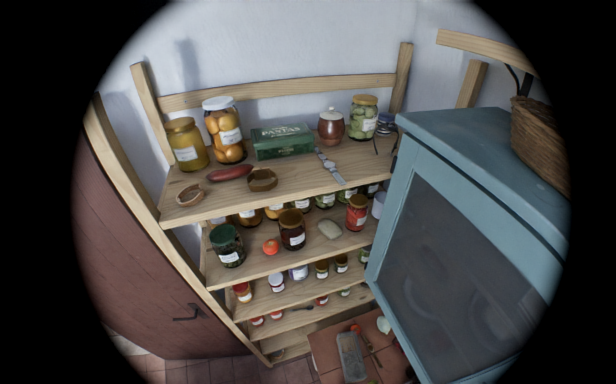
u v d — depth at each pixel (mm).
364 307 1596
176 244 553
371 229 886
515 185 263
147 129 643
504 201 267
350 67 743
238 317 919
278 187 573
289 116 787
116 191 535
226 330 1279
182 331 1214
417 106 812
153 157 705
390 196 548
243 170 587
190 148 573
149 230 477
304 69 699
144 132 644
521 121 288
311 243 831
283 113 772
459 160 323
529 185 264
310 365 1704
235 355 1705
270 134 667
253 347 1206
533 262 247
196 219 506
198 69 594
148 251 701
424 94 763
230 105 556
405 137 445
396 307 658
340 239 847
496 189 274
